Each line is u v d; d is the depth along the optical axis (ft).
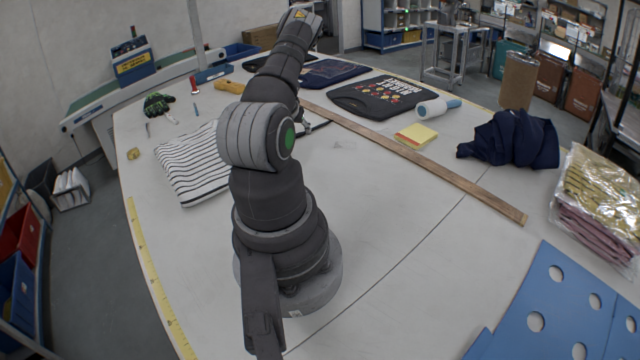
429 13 15.026
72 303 3.754
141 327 3.659
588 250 1.304
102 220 5.657
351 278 1.431
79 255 4.749
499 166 2.060
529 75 7.562
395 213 1.763
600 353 0.754
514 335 1.019
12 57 4.121
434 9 14.970
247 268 1.030
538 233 1.502
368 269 1.466
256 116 0.832
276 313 0.885
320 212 1.287
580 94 8.206
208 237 1.681
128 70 5.745
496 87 10.716
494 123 2.064
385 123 2.629
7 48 3.828
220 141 0.861
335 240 1.441
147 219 1.813
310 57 4.356
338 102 2.951
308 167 2.170
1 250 3.288
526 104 8.304
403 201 1.838
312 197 1.196
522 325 1.047
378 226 1.692
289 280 1.144
